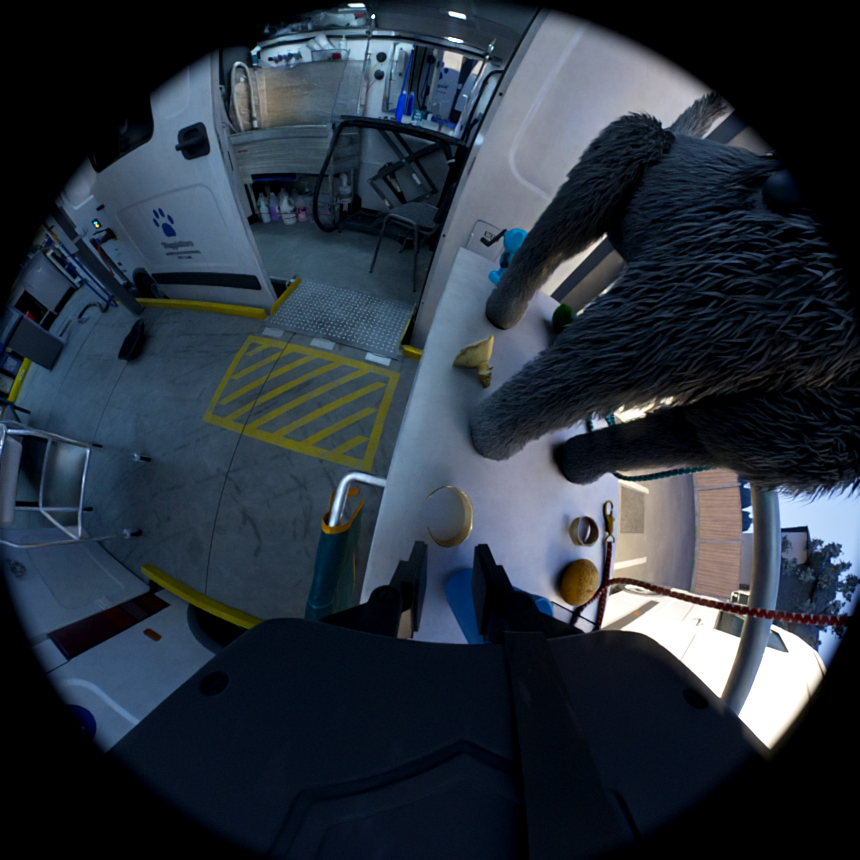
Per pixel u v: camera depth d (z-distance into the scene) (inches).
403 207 35.58
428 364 9.18
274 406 33.64
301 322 38.57
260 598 24.92
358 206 51.11
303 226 46.14
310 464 33.82
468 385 9.59
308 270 42.52
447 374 9.37
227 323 32.65
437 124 21.95
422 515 7.56
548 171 11.67
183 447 25.29
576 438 9.82
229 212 13.89
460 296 11.21
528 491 9.30
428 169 37.76
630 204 2.71
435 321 10.01
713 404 2.08
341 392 38.52
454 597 5.89
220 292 30.97
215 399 29.47
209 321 30.95
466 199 18.12
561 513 9.71
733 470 1.99
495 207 18.41
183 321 28.08
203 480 25.97
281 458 32.28
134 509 17.69
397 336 45.19
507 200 16.99
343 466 35.66
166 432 24.03
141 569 14.47
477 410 8.16
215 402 29.38
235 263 24.44
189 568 20.87
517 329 12.10
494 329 11.31
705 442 2.59
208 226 14.68
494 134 8.86
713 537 135.52
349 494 16.29
